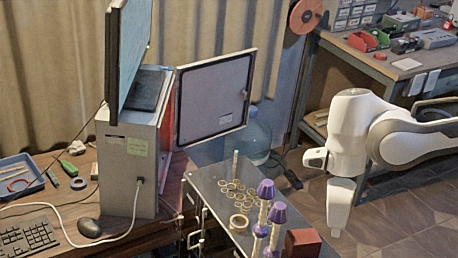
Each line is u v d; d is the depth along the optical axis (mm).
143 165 1551
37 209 1672
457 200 2868
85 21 1966
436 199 2856
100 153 1532
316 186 2848
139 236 1706
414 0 3057
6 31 1835
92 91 2145
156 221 1682
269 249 1192
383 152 899
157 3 2013
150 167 1554
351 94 985
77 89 2050
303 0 2417
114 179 1590
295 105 3016
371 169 2638
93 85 2125
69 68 1980
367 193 2839
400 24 2630
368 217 2671
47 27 1885
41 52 1925
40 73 1949
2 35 1836
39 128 2046
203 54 2298
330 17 2599
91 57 2050
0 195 1672
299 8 2432
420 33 2584
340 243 2489
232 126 2179
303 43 2760
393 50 2451
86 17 1956
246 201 1346
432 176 3038
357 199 2708
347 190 1011
